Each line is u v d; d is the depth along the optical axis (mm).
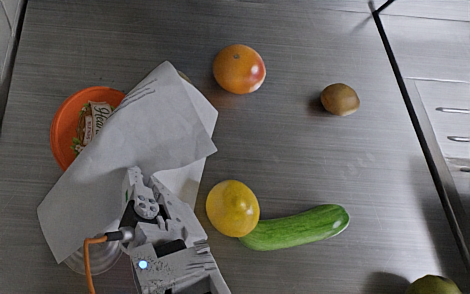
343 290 469
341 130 578
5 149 528
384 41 681
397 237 505
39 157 526
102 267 382
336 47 657
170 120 437
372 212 519
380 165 554
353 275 478
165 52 628
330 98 568
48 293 446
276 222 480
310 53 647
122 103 433
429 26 696
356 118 590
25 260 461
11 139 536
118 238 306
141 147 424
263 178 532
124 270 463
